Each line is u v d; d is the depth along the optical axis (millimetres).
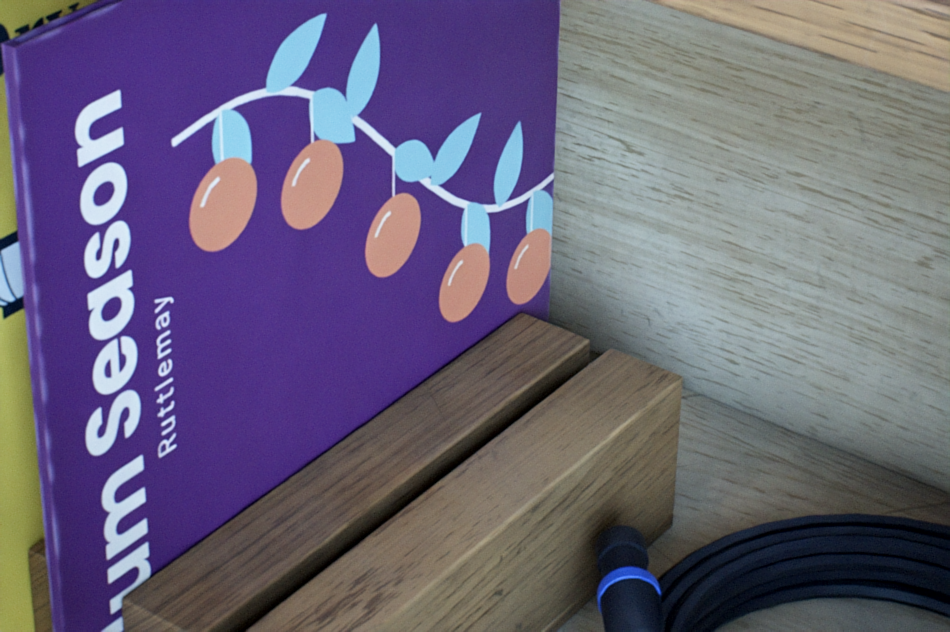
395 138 940
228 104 841
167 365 856
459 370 1018
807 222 1080
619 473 995
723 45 1070
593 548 995
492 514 925
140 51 792
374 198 940
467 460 958
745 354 1132
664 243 1136
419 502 931
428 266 990
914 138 1029
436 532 913
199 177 840
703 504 1075
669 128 1107
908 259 1055
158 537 883
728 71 1074
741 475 1097
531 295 1073
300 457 950
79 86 771
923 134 1025
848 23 446
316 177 901
